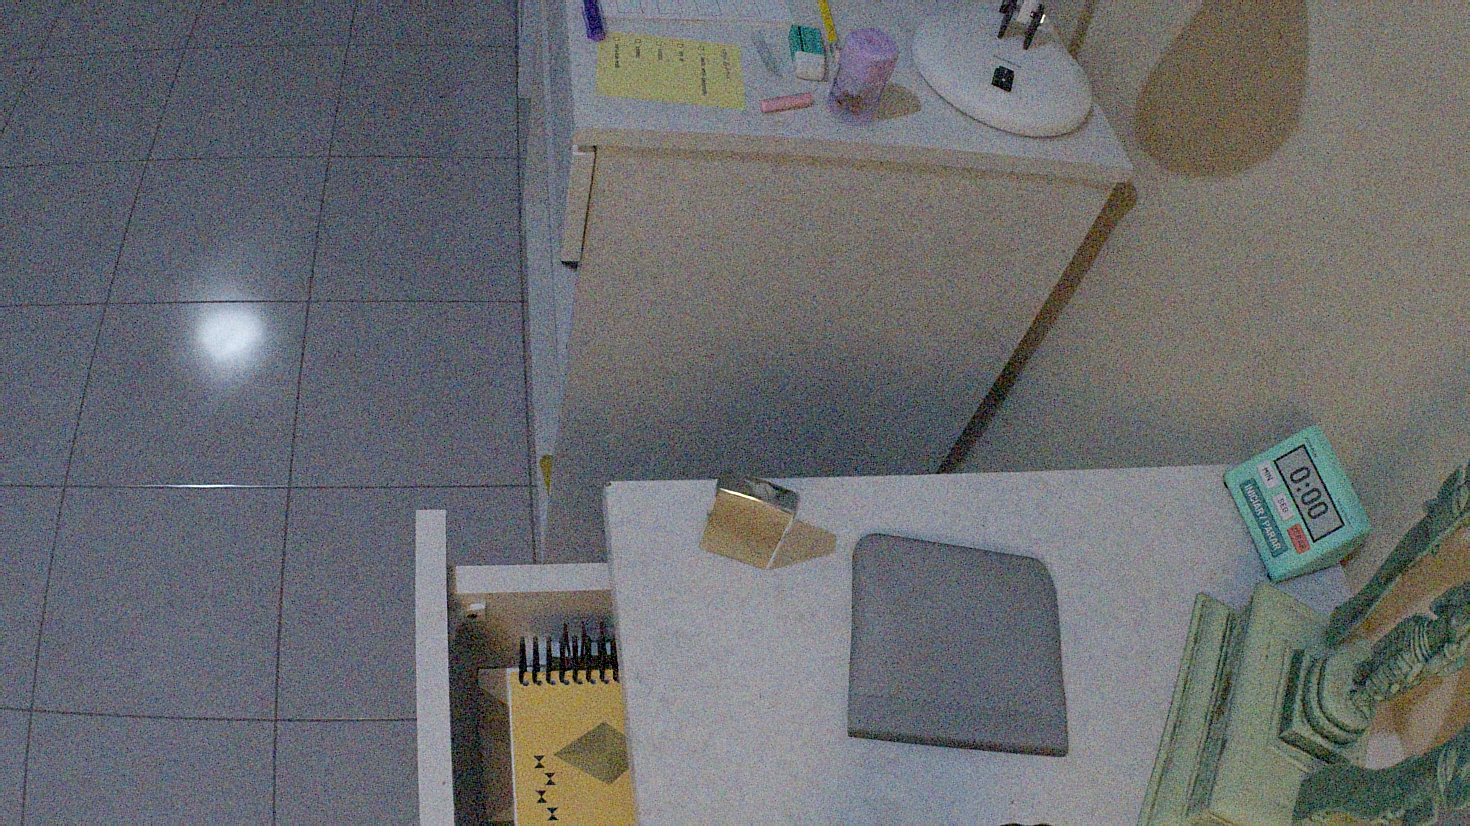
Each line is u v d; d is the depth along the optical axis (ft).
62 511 4.063
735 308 2.808
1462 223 1.589
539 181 5.083
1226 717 1.511
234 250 5.031
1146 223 2.636
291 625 4.004
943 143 2.411
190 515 4.184
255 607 4.015
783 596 1.666
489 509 4.468
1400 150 1.737
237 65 5.838
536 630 1.844
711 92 2.364
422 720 1.526
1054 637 1.661
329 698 3.866
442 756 1.500
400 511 4.385
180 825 3.454
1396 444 1.788
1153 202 2.601
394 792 3.707
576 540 3.750
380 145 5.618
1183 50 2.422
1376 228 1.826
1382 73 1.759
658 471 3.434
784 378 3.097
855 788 1.499
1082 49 2.888
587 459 3.323
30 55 5.656
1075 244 2.752
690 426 3.242
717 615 1.627
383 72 5.981
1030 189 2.559
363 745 3.787
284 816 3.566
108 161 5.244
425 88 5.952
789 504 1.546
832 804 1.480
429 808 1.451
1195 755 1.543
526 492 4.547
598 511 3.599
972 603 1.664
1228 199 2.299
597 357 2.906
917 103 2.485
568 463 3.328
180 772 3.570
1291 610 1.591
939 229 2.646
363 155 5.553
